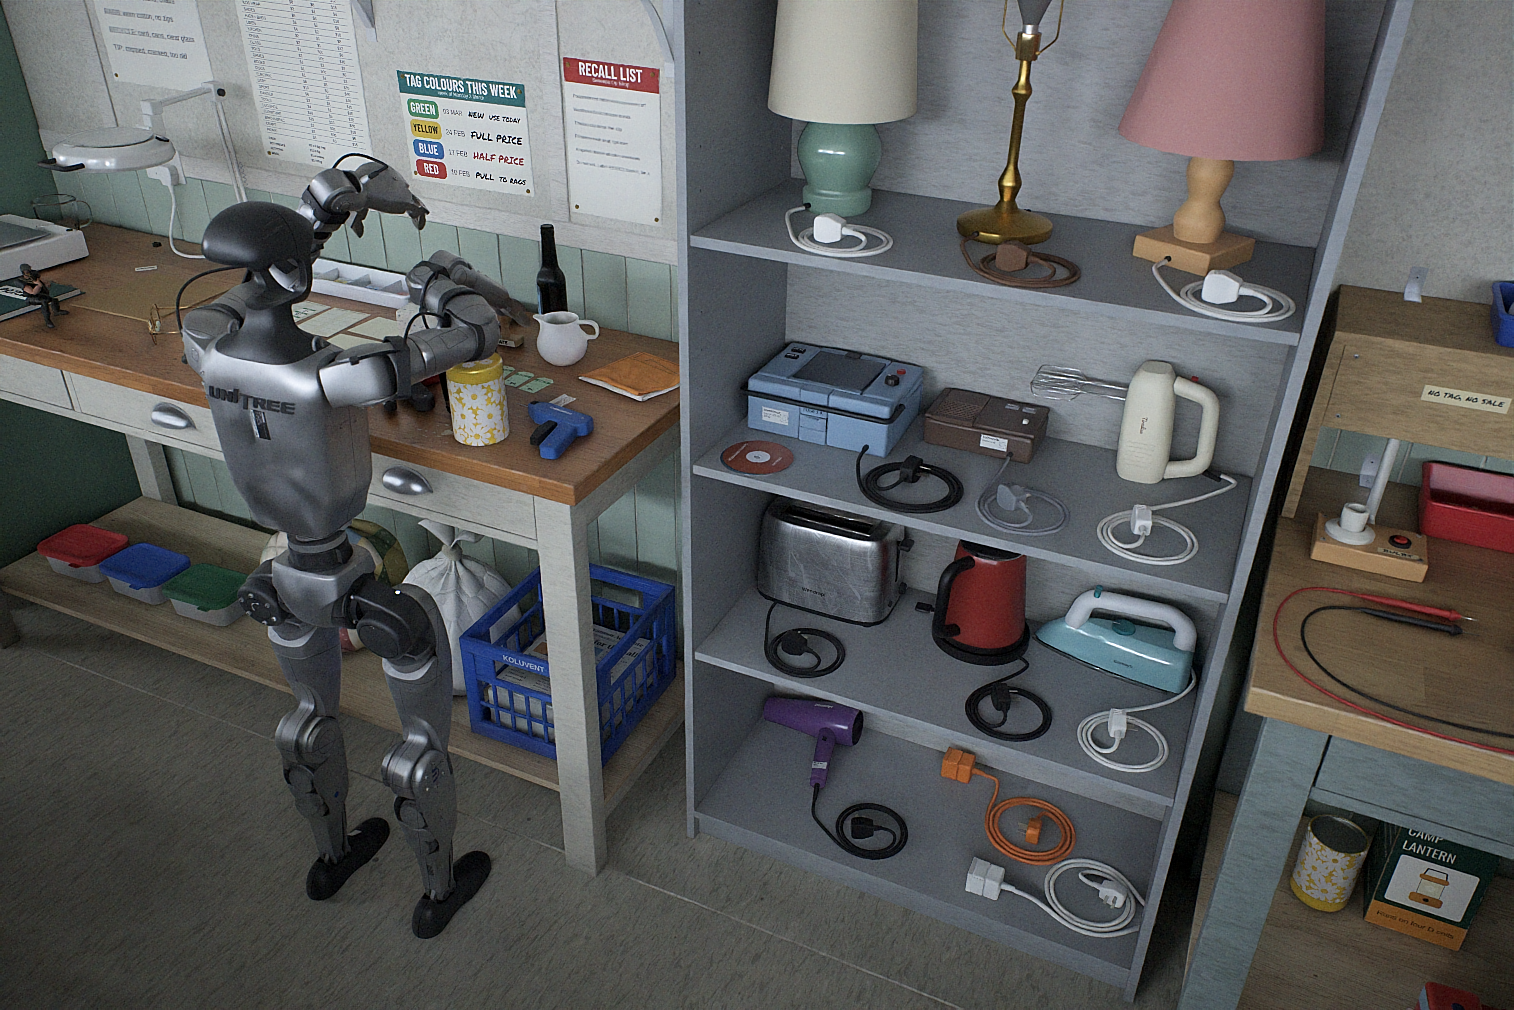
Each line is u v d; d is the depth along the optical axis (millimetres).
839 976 2096
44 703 2692
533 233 2333
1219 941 1635
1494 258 1666
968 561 2045
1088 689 2068
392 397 1647
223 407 1671
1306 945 1889
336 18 2303
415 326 2222
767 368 2042
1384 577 1616
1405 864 1856
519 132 2245
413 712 1957
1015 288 1570
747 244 1710
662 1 2007
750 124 1848
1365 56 1612
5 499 2932
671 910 2213
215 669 2807
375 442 1929
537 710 2326
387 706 2459
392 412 1994
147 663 2822
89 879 2258
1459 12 1557
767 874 2293
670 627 2469
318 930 2162
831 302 2120
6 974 2078
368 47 2305
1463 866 1816
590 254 2302
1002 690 1999
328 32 2327
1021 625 2127
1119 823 2328
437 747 2022
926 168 1934
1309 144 1514
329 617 1837
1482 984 1838
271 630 2003
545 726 2296
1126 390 1963
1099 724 1988
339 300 2444
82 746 2572
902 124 1918
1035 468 1954
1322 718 1381
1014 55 1798
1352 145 1401
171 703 2698
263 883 2254
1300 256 1707
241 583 2715
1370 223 1709
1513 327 1532
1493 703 1388
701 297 1828
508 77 2203
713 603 2170
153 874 2270
